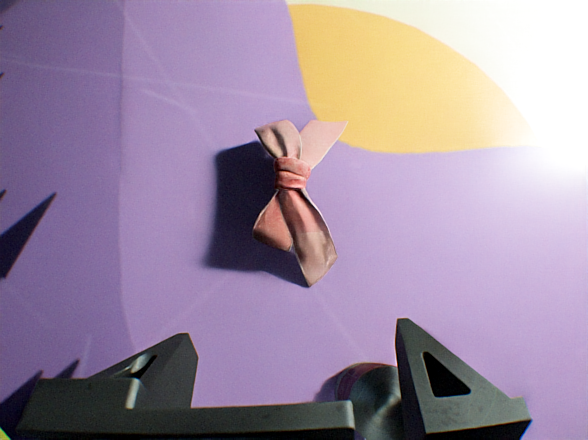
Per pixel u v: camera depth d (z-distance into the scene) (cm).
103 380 10.7
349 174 26.3
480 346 23.2
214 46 29.1
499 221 25.5
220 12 30.1
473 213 25.6
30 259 24.4
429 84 28.4
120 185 25.9
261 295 24.0
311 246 23.9
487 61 29.1
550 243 25.1
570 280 24.4
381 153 26.7
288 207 23.8
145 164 26.3
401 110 27.7
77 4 30.5
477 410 11.6
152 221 25.2
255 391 22.4
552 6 31.0
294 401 22.3
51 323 23.3
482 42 29.6
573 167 26.7
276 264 24.5
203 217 25.3
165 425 9.6
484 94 28.2
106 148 26.7
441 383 13.6
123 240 24.8
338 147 26.8
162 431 9.4
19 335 23.0
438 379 13.7
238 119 27.3
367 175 26.3
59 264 24.3
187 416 9.7
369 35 29.6
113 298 23.8
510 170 26.5
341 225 25.3
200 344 23.1
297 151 24.9
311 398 22.3
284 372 22.7
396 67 28.7
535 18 30.5
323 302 23.9
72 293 23.8
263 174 26.2
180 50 29.0
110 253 24.6
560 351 23.1
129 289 24.0
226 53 28.9
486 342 23.3
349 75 28.5
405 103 27.9
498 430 11.4
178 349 14.0
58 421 9.7
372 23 29.9
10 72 28.6
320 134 26.5
